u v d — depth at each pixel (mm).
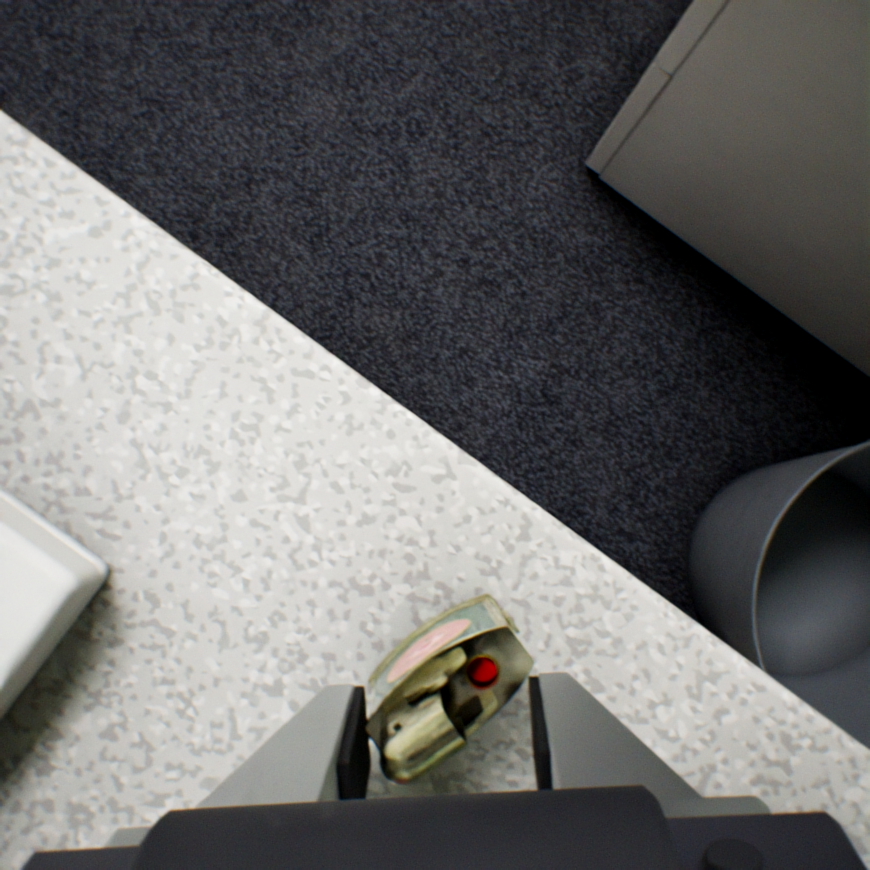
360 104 1153
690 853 130
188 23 1150
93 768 261
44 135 1144
